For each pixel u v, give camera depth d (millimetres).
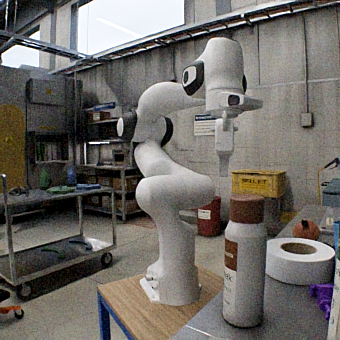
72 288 2267
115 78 5215
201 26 3760
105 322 910
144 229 4069
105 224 4342
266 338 377
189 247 813
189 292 812
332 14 3012
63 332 1668
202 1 4034
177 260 803
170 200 775
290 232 892
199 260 2893
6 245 3268
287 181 3477
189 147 4325
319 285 488
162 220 791
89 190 2584
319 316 421
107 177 4812
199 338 385
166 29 4458
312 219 1047
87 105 5749
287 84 3400
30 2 7148
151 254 3079
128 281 955
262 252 401
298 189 3400
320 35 3119
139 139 1015
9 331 1628
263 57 3560
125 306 792
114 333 1682
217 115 625
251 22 3563
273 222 3608
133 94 4961
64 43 6176
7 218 1890
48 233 3823
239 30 3728
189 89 683
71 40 6106
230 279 412
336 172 3125
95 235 3769
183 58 4298
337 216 1023
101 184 4922
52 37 6446
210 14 3972
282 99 3455
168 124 1044
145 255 3049
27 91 4554
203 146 4178
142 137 1010
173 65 4395
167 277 809
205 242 3466
